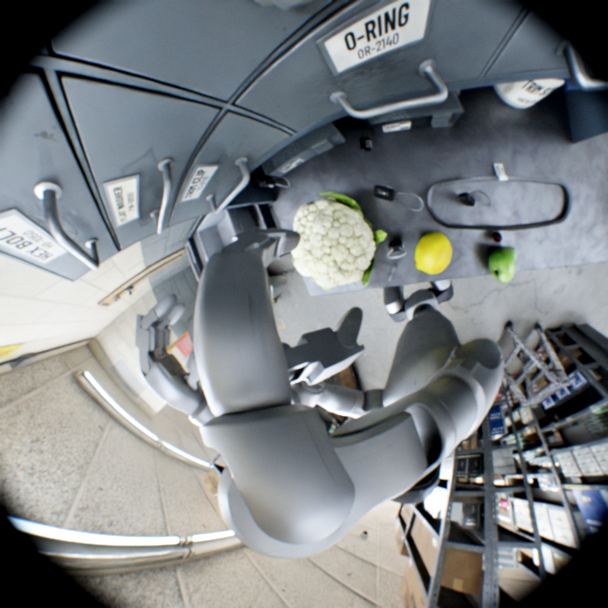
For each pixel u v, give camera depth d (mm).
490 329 731
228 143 73
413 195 211
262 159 135
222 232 648
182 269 1724
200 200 153
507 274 104
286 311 2003
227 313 51
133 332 1004
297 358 76
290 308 1937
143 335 87
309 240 264
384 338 1500
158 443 511
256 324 55
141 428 455
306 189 312
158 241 556
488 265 167
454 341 221
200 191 129
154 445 445
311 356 79
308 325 1942
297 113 60
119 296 523
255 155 116
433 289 464
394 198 237
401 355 320
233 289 57
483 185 90
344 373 1712
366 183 247
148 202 70
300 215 260
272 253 118
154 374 84
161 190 72
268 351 54
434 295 424
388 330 1430
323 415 1411
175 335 1601
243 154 104
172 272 1456
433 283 449
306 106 51
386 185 229
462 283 819
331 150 227
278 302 1988
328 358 81
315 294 468
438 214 201
